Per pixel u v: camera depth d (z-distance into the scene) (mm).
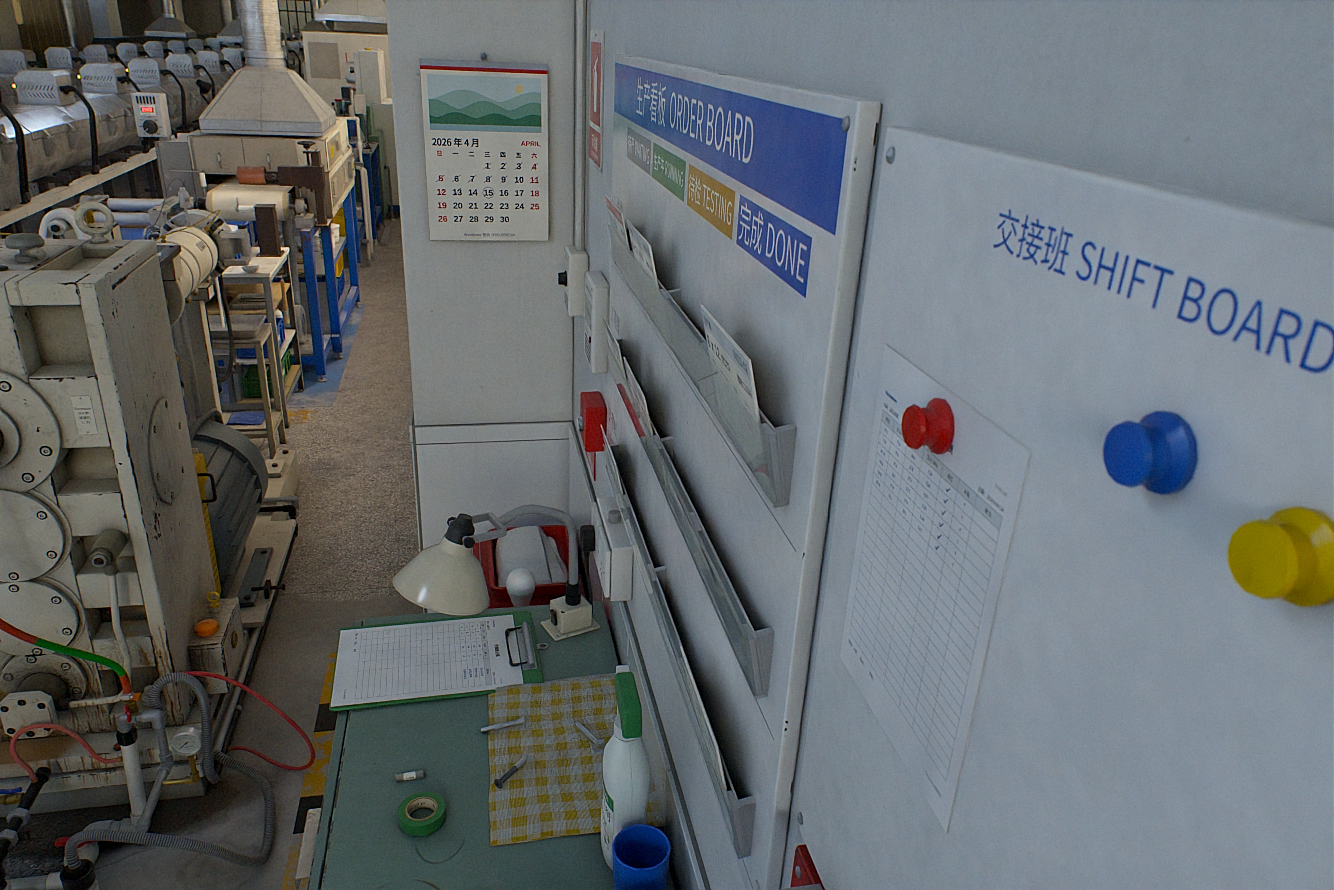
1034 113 408
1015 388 402
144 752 2236
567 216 2124
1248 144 298
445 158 2005
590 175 1835
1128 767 341
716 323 755
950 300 453
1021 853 412
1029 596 398
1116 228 336
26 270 1930
